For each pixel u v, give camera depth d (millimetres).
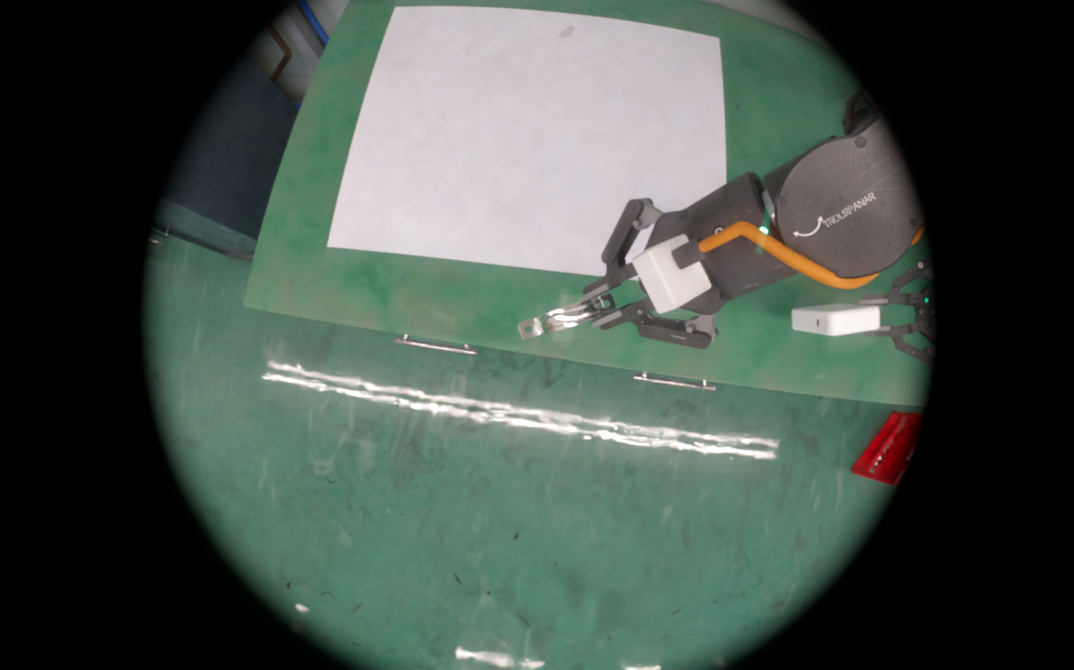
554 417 1250
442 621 1155
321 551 1182
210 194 739
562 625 1157
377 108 527
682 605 1166
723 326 488
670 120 527
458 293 492
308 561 1176
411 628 1150
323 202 508
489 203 508
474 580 1177
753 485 1221
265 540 1181
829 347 485
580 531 1202
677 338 273
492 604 1166
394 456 1230
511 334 485
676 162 518
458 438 1240
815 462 1230
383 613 1155
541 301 491
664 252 190
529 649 1144
